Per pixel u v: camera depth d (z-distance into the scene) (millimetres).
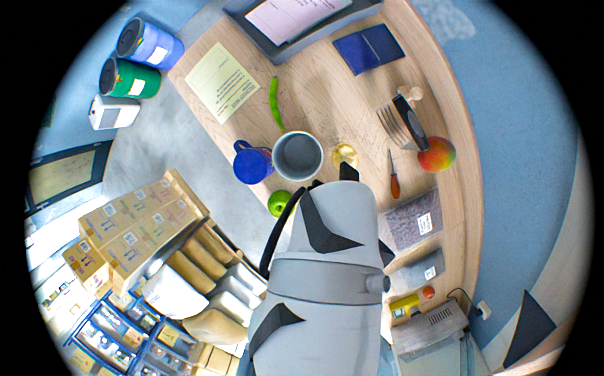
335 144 387
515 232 242
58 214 655
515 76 83
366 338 65
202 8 535
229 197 1402
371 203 96
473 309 613
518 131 140
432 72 245
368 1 181
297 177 333
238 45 259
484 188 322
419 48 218
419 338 658
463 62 162
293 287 74
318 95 330
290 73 304
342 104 339
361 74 298
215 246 1429
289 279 78
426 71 259
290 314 68
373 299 74
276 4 192
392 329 802
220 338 1074
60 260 791
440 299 710
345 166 120
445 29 133
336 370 54
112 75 402
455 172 394
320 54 278
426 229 440
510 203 238
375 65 275
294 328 65
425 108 320
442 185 418
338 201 95
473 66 148
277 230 102
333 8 198
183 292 912
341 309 66
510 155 187
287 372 55
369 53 259
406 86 285
